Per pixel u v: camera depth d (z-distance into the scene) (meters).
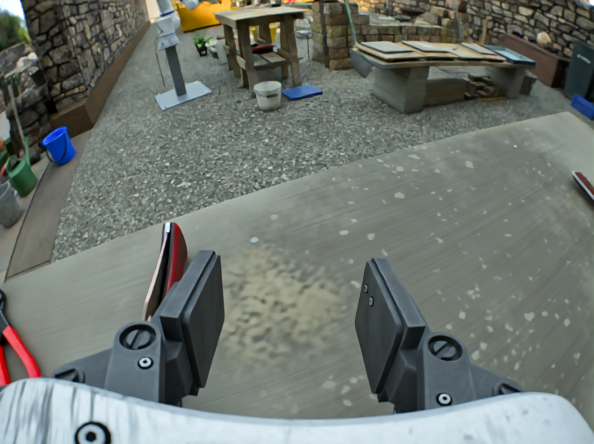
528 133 0.398
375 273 0.091
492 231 0.258
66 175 1.904
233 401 0.175
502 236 0.252
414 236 0.263
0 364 0.162
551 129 0.415
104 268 0.259
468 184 0.309
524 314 0.192
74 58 2.144
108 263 0.263
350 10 2.457
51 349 0.194
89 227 1.462
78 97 2.419
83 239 1.398
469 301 0.210
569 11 2.200
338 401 0.171
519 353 0.170
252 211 0.300
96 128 2.461
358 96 2.316
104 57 3.229
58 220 1.530
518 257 0.232
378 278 0.088
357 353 0.194
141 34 7.402
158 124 2.267
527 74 2.554
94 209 1.569
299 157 1.735
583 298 0.185
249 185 1.587
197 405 0.172
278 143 1.856
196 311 0.073
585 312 0.175
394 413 0.065
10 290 0.239
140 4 8.190
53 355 0.190
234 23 1.910
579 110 2.448
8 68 6.900
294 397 0.175
